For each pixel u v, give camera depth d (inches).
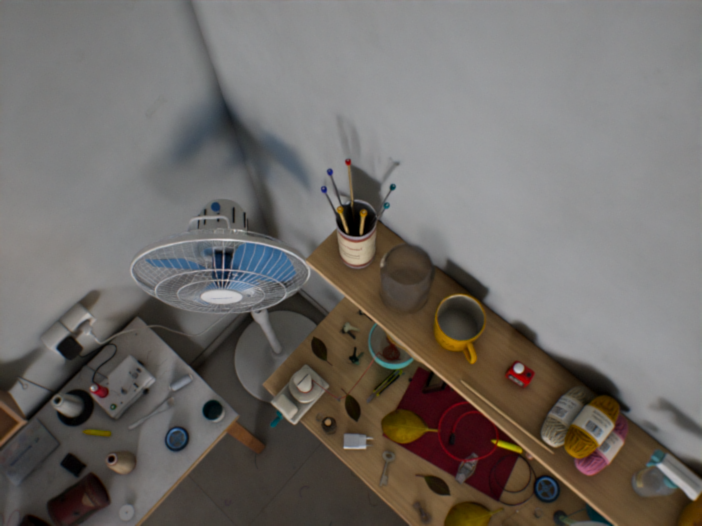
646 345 41.22
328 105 48.65
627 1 24.04
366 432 70.22
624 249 35.42
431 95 37.84
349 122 48.22
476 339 52.03
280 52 47.87
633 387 46.84
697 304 34.38
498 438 68.75
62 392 74.84
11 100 45.44
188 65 57.42
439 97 37.40
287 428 100.92
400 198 51.73
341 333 74.38
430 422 70.27
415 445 69.46
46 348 68.45
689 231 30.71
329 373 72.75
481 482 67.82
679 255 32.50
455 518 66.42
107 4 46.56
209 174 71.48
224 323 102.77
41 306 63.16
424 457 68.97
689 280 33.39
